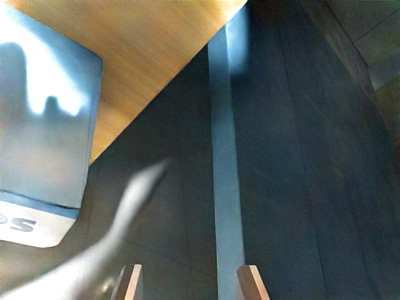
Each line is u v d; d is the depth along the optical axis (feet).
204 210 1.955
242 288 0.411
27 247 1.180
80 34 0.816
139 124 1.794
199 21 0.794
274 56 1.852
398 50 4.082
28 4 0.752
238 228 1.095
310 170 1.687
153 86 0.959
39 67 0.737
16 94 0.681
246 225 1.108
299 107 1.878
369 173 2.555
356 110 2.957
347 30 3.843
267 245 1.162
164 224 1.689
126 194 1.576
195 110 2.227
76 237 1.325
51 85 0.739
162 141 1.884
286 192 1.407
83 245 1.335
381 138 3.395
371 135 3.078
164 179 1.796
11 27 0.730
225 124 1.308
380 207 2.463
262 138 1.408
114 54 0.866
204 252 1.837
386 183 2.877
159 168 1.795
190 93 2.250
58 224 0.717
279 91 1.732
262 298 0.380
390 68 4.309
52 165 0.673
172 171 1.863
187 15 0.781
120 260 1.436
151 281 1.517
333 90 2.583
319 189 1.692
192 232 1.819
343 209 1.857
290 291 1.174
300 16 2.586
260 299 0.378
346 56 3.444
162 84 0.953
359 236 1.905
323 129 2.070
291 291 1.178
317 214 1.569
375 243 2.084
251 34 1.707
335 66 2.918
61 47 0.795
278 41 1.990
